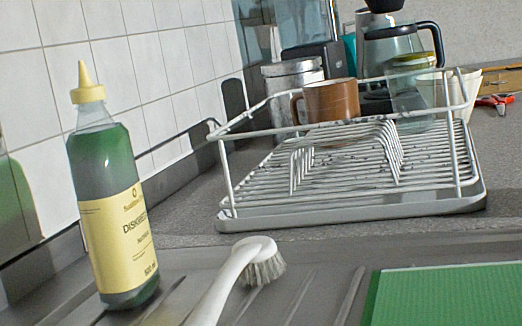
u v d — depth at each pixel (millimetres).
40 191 732
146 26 1005
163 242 784
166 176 1006
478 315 486
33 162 726
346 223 736
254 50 1473
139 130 953
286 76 1183
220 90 1260
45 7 775
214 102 1226
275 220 752
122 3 944
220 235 773
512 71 1730
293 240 713
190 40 1153
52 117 766
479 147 977
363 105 1297
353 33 1946
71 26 820
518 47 2033
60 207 763
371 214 723
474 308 497
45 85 760
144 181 944
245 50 1417
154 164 985
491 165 869
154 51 1022
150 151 978
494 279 540
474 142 1014
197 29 1187
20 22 730
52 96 770
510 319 472
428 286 549
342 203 801
